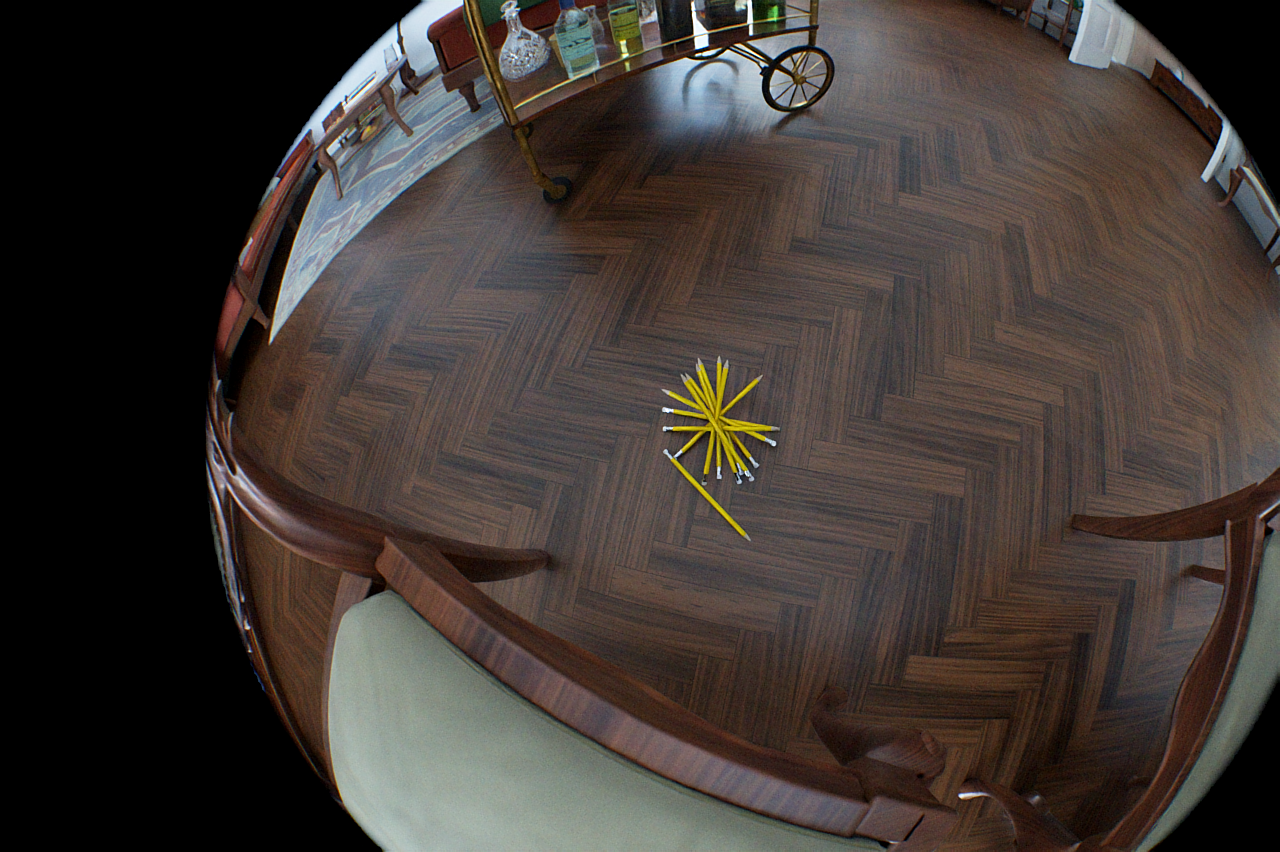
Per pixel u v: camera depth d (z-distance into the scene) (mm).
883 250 857
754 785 206
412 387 775
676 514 702
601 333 800
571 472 722
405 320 830
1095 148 1067
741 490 714
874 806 200
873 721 603
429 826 129
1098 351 797
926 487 714
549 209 911
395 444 737
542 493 711
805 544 688
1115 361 791
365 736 146
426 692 180
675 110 1027
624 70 700
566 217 899
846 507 705
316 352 823
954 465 724
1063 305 829
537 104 675
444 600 234
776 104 960
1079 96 1230
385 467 722
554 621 648
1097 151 1062
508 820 148
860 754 325
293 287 932
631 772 200
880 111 1028
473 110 1116
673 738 215
